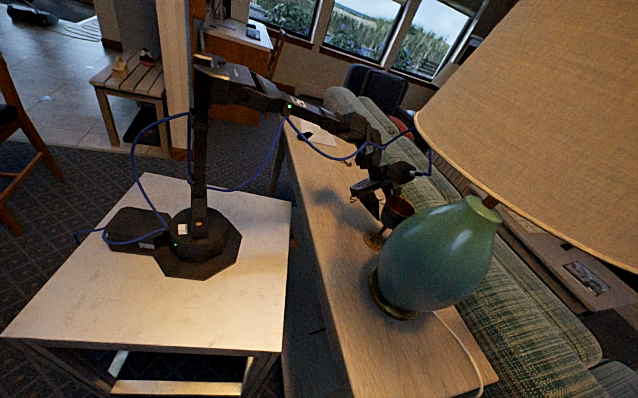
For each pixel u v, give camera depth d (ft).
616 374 2.639
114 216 1.788
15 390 2.507
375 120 3.866
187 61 4.582
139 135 1.460
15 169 4.335
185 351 1.575
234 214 2.388
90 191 4.481
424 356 1.506
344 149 3.327
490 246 1.190
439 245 1.209
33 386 2.564
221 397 2.963
